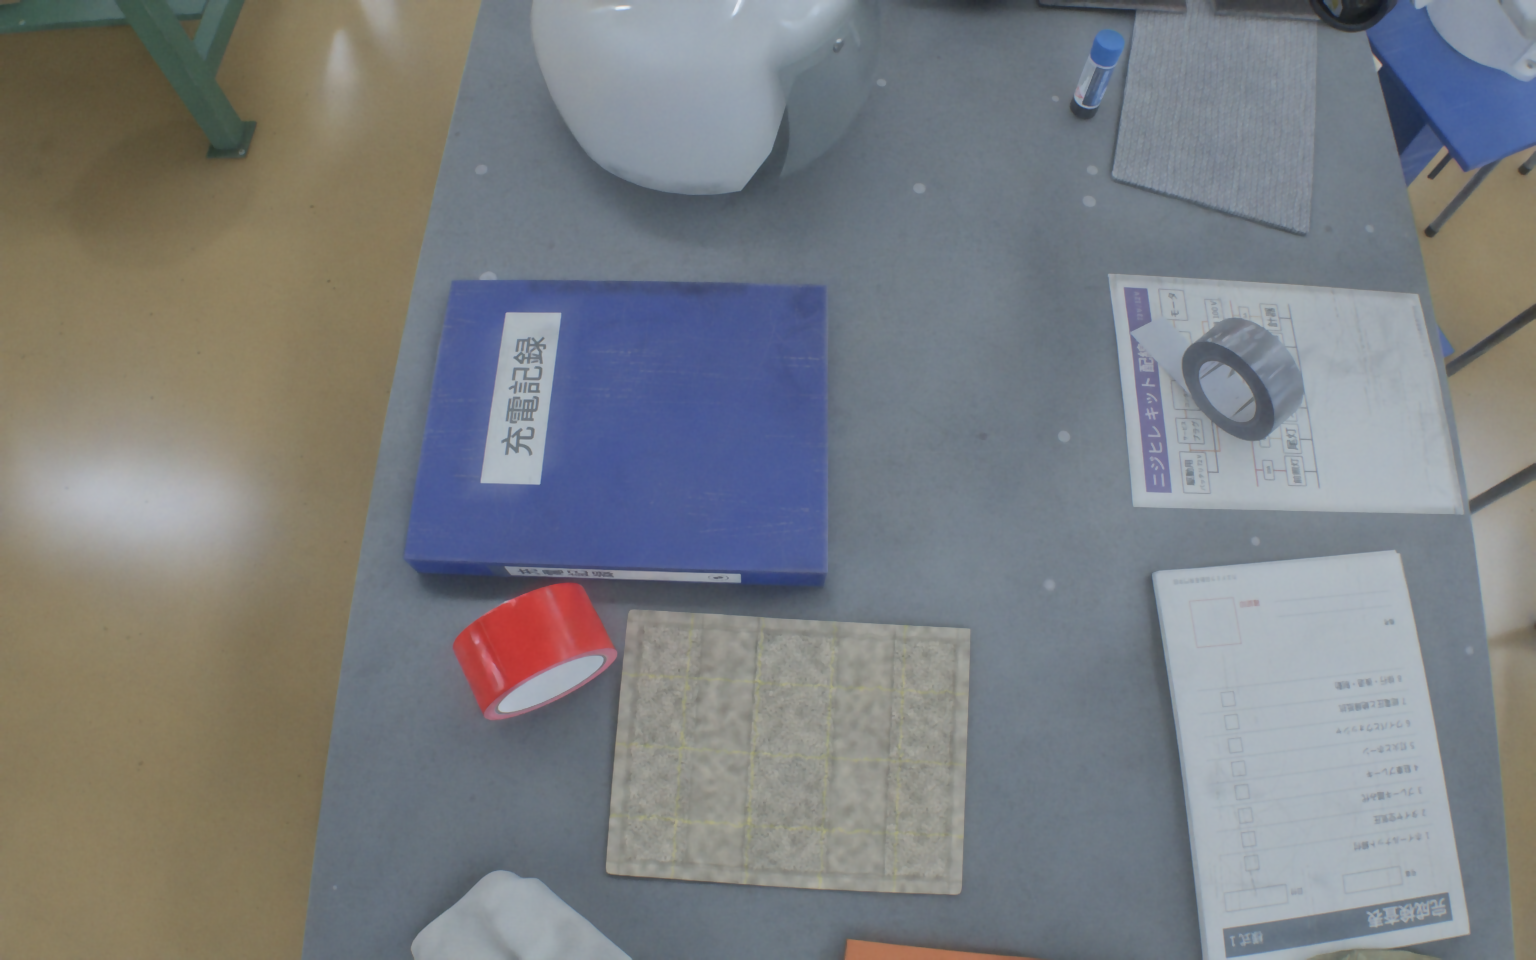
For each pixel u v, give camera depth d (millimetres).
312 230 1779
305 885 1413
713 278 895
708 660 782
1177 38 980
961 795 746
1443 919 693
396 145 1837
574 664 771
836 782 750
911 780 750
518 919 692
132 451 1643
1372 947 689
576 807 751
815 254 902
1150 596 797
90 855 1423
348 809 750
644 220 916
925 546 813
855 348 871
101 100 1903
